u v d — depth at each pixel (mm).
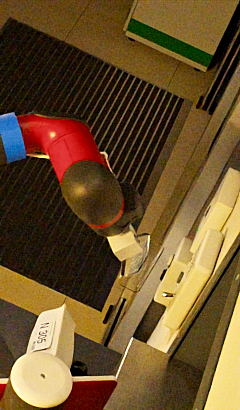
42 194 3653
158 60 4448
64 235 3550
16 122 1679
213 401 1129
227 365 1146
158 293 2073
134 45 4468
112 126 4036
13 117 1684
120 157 3924
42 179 3706
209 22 4274
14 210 3556
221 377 1149
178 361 1742
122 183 1768
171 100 4273
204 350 1706
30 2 4443
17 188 3634
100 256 3536
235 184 1892
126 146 3980
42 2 4471
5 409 1300
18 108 3932
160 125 4136
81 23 4456
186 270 1807
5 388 1302
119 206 1705
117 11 4607
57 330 1933
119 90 4208
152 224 3733
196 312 1644
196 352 1716
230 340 1205
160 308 3465
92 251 3540
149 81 4318
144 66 4385
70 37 4360
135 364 1708
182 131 4161
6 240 3449
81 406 1393
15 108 3926
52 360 1298
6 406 1295
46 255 3460
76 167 1659
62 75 4157
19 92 4001
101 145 3937
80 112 4033
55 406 1266
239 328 1181
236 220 1718
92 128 3991
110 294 3437
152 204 3806
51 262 3445
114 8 4616
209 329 1668
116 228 1760
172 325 1806
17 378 1264
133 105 4169
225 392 1081
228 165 4105
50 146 1708
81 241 3556
